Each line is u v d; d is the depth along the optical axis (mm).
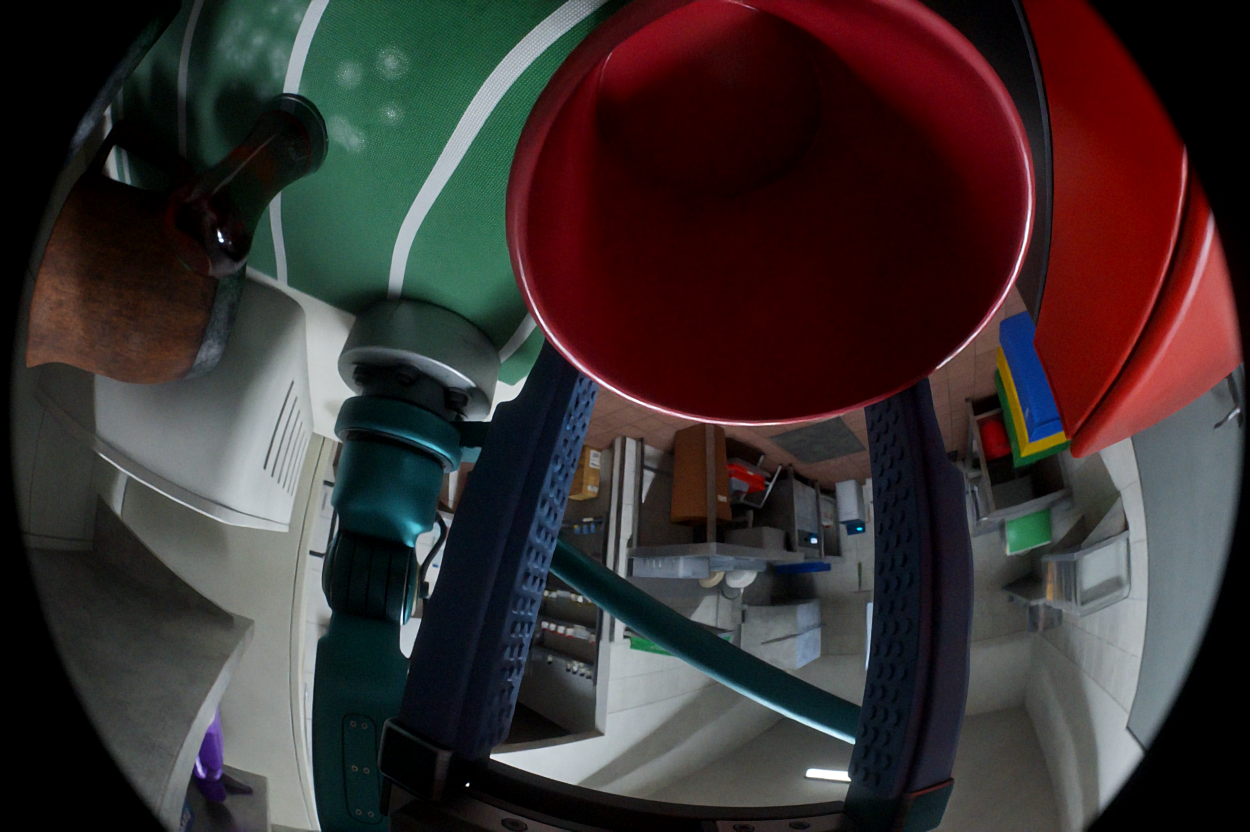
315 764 104
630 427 2760
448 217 192
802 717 172
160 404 137
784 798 1694
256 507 248
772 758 2443
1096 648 550
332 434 582
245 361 205
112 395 94
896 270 69
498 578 54
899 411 66
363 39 83
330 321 280
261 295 221
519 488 61
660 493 3019
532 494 61
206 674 143
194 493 152
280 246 189
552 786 51
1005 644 2035
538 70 117
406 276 235
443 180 168
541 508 61
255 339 214
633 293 86
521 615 57
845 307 81
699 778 2218
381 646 193
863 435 2678
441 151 151
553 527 69
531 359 332
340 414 238
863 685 3051
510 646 53
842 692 3185
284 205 158
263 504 275
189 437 157
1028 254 52
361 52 89
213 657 181
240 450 194
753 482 2772
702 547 2139
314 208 168
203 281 118
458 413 328
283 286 230
